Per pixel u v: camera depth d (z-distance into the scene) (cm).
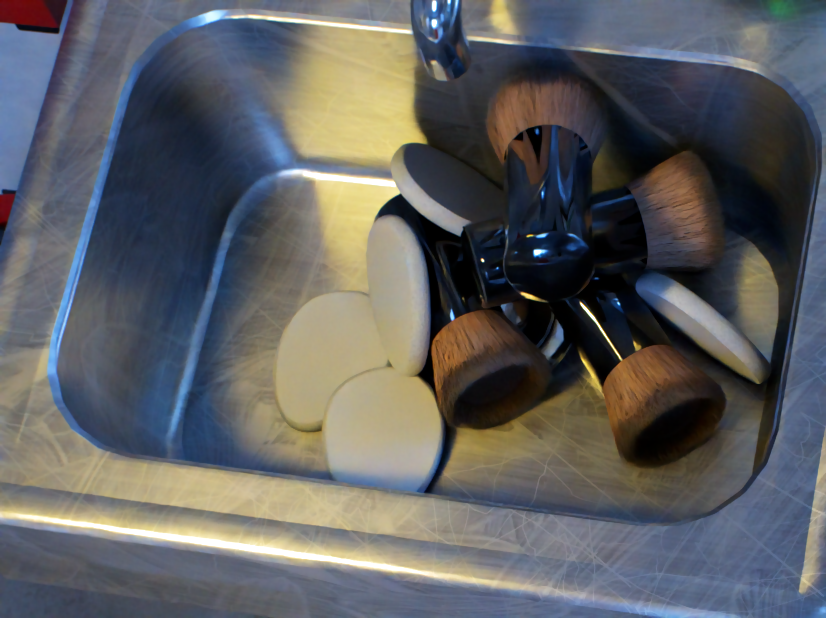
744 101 100.5
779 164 102.8
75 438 95.4
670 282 101.5
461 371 101.9
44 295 97.9
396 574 91.5
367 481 105.1
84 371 99.7
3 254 98.7
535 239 93.7
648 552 90.6
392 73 104.0
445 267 105.1
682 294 101.0
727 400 102.7
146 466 94.5
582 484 105.2
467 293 104.4
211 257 111.2
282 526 92.8
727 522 90.7
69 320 98.1
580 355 104.6
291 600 98.6
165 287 106.9
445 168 107.8
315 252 111.1
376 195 111.8
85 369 99.9
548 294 95.7
